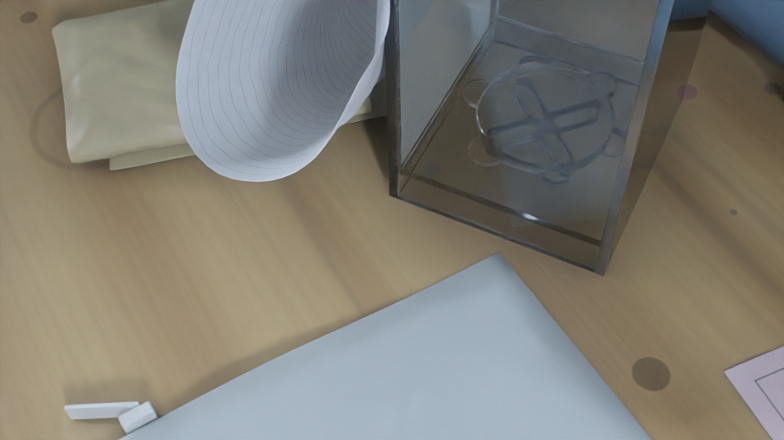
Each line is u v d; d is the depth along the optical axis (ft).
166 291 1.305
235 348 1.253
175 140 1.402
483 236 1.347
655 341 1.246
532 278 1.305
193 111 1.018
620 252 1.327
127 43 1.448
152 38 1.457
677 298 1.283
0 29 1.608
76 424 1.196
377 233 1.353
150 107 1.399
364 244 1.343
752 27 1.451
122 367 1.240
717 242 1.333
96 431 1.190
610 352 1.239
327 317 1.277
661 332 1.254
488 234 1.349
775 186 1.387
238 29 1.079
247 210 1.381
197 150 0.997
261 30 1.131
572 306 1.279
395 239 1.347
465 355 1.237
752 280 1.297
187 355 1.248
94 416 1.194
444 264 1.321
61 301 1.299
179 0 1.522
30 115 1.495
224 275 1.318
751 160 1.415
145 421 1.177
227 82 1.086
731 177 1.398
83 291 1.308
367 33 1.470
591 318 1.268
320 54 1.306
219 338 1.262
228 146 1.043
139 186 1.410
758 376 1.213
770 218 1.355
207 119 1.041
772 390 1.201
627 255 1.324
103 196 1.401
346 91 1.315
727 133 1.446
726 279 1.298
